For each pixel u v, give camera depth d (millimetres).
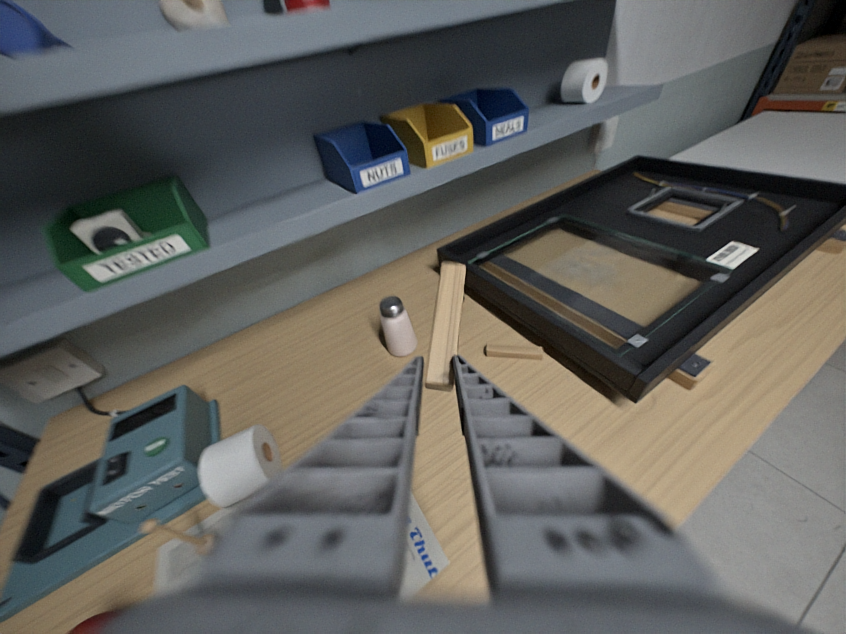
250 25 326
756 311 486
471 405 120
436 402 458
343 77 534
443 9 411
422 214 783
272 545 60
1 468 584
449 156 541
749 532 953
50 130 399
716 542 948
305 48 359
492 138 569
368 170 479
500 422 106
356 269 766
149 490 366
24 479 475
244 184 540
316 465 93
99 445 500
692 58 1021
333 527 65
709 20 967
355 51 504
